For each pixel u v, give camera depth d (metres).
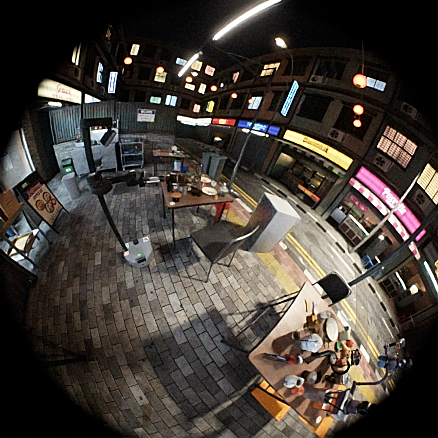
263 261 1.744
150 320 0.751
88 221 1.101
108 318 0.568
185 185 1.031
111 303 0.679
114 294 0.751
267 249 1.814
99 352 0.305
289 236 2.538
